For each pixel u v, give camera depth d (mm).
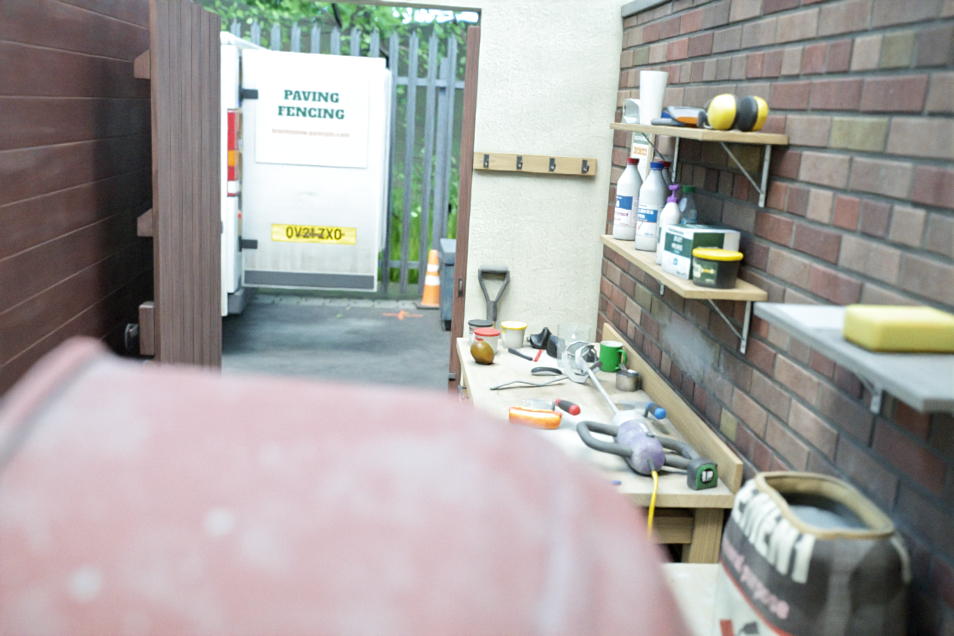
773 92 2176
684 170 2816
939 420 1474
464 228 3783
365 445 571
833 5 1893
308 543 498
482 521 528
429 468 559
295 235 5705
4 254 2103
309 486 530
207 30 3275
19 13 2133
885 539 1409
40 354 2346
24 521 490
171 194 2832
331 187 5662
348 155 5625
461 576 495
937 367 1307
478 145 3718
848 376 1769
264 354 5941
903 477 1578
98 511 498
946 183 1480
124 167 3015
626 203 2885
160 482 517
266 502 515
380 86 5556
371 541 504
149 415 566
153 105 2622
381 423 601
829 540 1397
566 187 3790
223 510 508
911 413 1553
